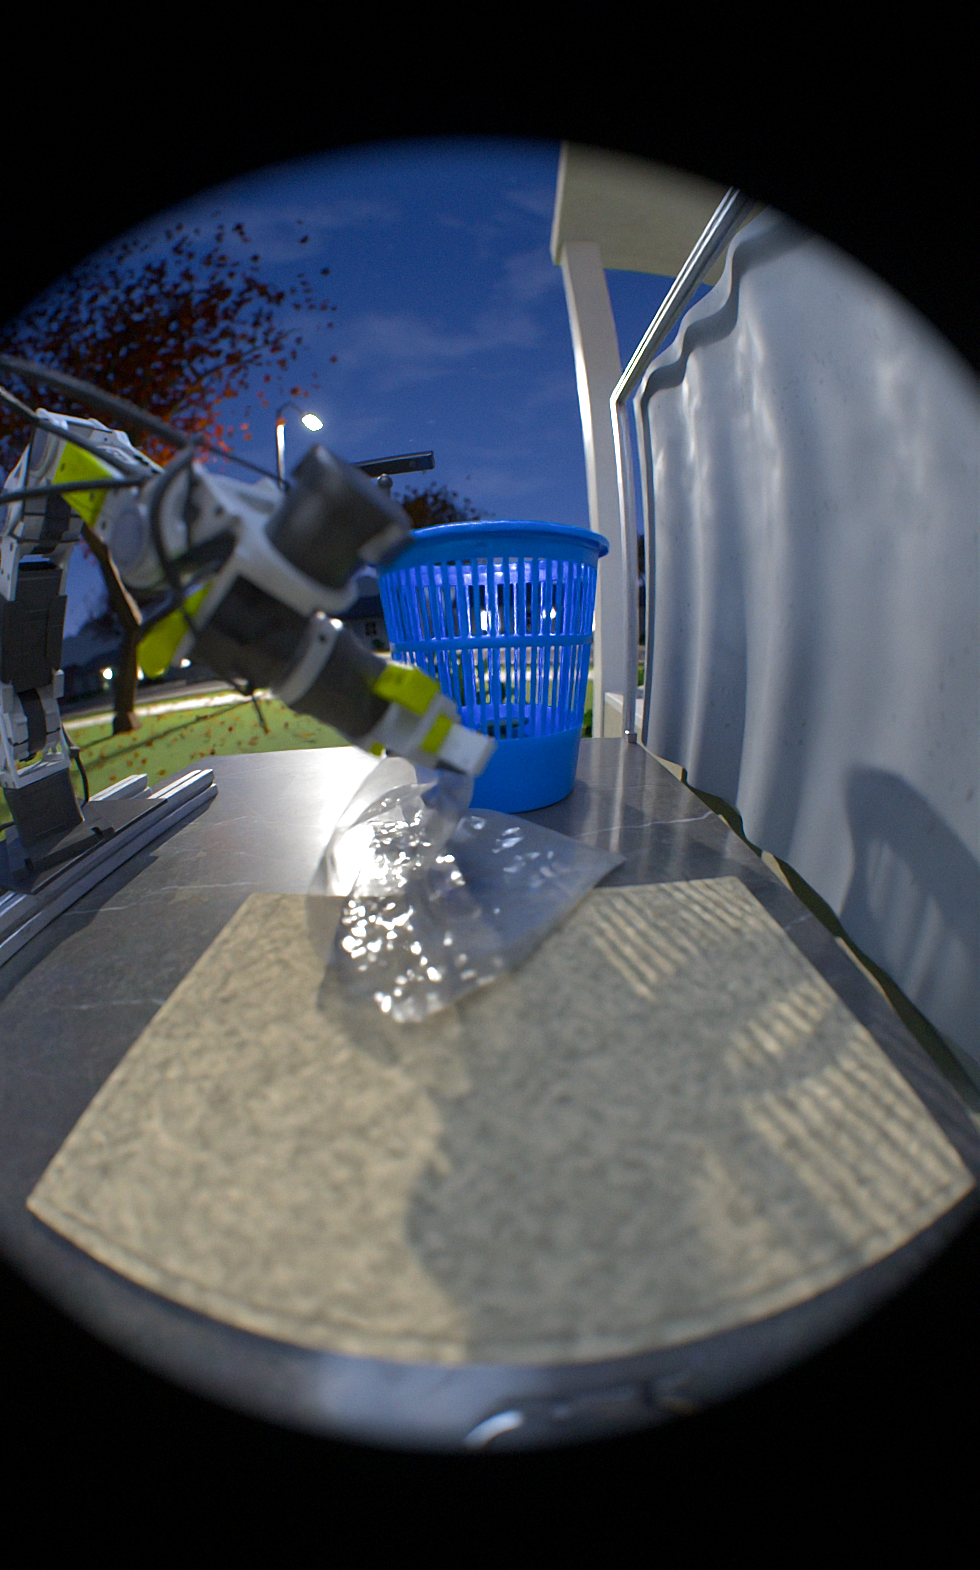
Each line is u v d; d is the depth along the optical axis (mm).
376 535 177
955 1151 79
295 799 576
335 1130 160
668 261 706
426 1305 87
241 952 279
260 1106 167
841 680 259
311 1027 219
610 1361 61
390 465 585
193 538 168
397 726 248
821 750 293
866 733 238
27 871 290
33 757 348
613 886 346
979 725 132
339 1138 156
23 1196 82
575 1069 188
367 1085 185
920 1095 116
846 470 192
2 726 286
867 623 220
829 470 208
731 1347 53
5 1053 155
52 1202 85
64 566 269
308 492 160
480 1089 182
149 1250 85
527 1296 89
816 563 255
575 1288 90
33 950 256
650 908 307
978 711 132
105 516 180
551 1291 90
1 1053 154
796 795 328
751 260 149
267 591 202
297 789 614
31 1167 98
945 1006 143
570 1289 90
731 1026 196
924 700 172
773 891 310
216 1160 135
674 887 328
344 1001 240
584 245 687
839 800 273
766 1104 146
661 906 307
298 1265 97
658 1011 216
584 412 1029
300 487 163
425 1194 132
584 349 883
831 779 282
